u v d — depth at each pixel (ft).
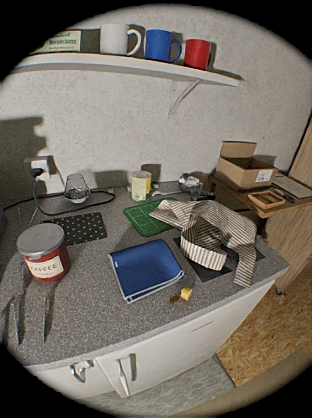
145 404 2.600
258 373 3.122
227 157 3.114
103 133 2.210
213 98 2.536
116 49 1.394
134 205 2.302
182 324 1.355
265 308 4.381
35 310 1.105
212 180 3.223
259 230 5.463
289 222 4.088
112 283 1.368
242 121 2.973
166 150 2.703
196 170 3.153
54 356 0.903
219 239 1.819
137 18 1.624
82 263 1.485
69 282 1.323
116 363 1.199
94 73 1.806
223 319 1.751
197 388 2.894
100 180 2.534
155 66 1.417
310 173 3.482
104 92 1.958
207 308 1.308
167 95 2.264
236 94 2.641
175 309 1.253
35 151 1.983
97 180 2.516
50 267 1.219
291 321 4.097
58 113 1.879
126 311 1.202
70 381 1.513
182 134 2.665
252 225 2.032
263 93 2.819
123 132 2.305
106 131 2.212
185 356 2.109
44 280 1.266
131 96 2.101
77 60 1.175
